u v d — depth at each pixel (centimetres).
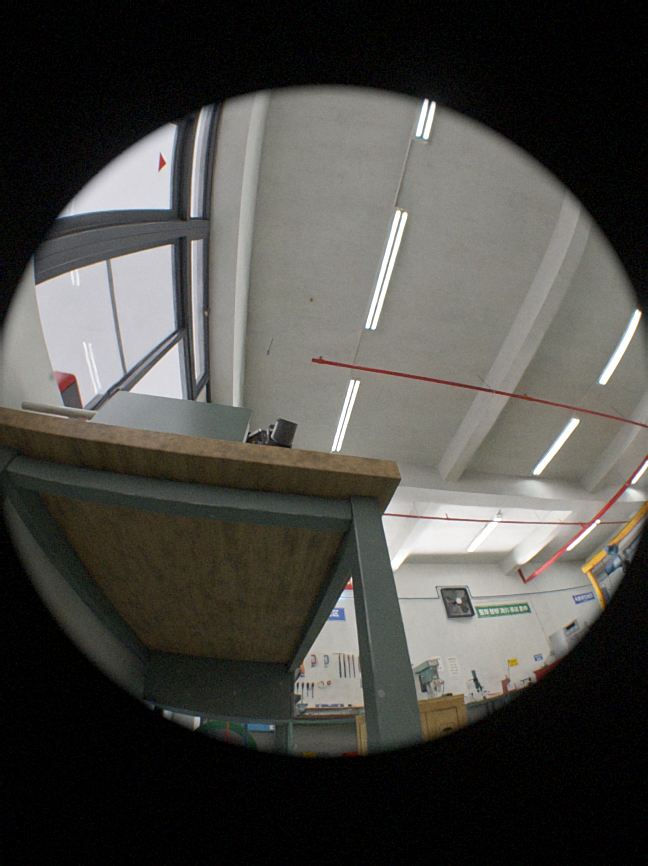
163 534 57.6
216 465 46.4
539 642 516.5
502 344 340.5
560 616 568.9
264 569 66.5
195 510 45.2
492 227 265.4
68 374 74.8
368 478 49.3
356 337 331.5
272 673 114.7
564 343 339.9
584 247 244.5
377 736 24.8
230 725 140.2
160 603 79.1
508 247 276.2
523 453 450.5
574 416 404.9
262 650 107.0
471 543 600.6
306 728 366.0
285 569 66.7
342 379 362.5
